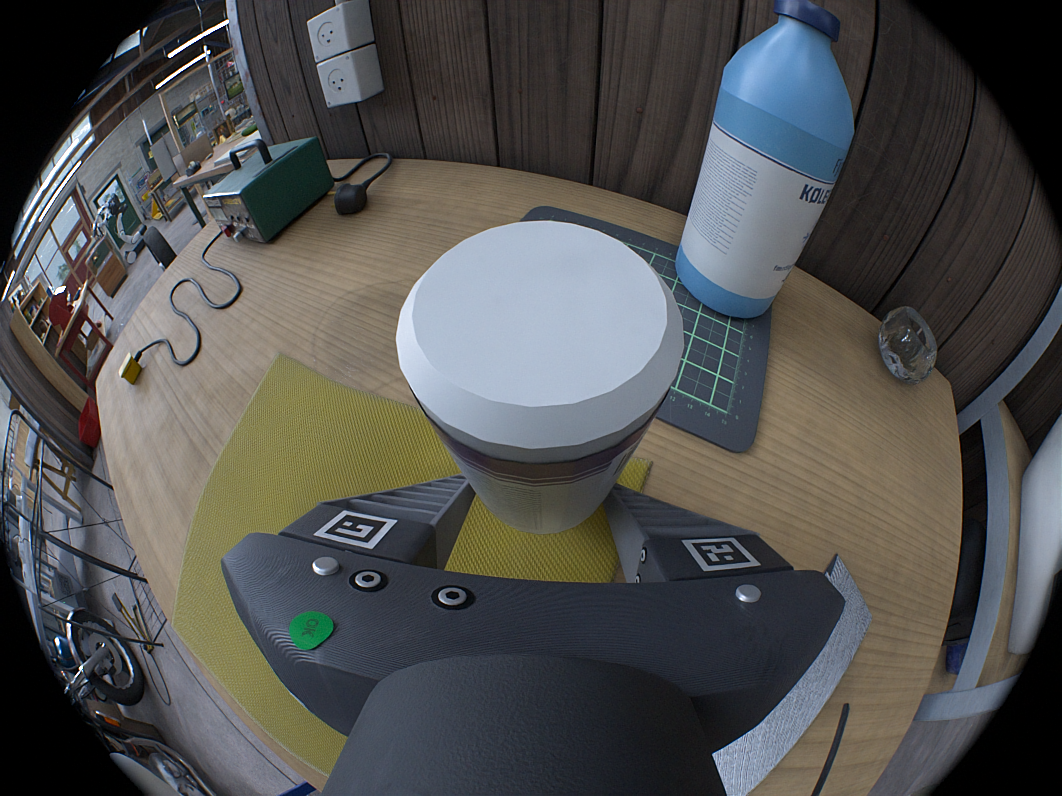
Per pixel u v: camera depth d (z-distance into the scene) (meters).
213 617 0.152
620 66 0.225
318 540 0.077
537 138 0.338
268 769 0.517
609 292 0.069
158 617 0.749
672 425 0.220
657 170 0.312
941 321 0.209
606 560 0.184
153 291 0.353
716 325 0.254
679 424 0.217
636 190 0.346
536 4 0.183
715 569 0.078
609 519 0.148
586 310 0.067
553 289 0.069
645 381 0.061
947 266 0.163
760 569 0.076
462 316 0.067
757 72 0.102
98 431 1.170
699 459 0.210
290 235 0.345
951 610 0.156
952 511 0.164
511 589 0.064
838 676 0.123
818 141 0.111
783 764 0.102
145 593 0.788
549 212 0.321
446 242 0.309
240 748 0.533
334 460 0.212
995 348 0.145
